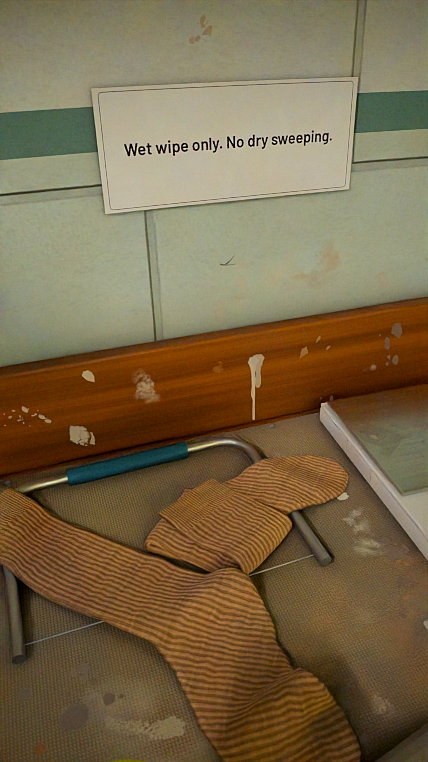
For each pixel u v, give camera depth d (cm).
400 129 55.8
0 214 48.0
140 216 51.9
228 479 56.2
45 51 43.5
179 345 57.1
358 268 61.9
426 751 30.8
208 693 37.0
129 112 47.2
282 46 48.8
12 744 34.9
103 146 47.8
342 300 63.3
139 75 46.4
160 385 58.4
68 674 39.0
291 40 48.8
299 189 55.1
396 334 65.1
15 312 52.4
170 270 55.3
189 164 50.7
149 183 50.4
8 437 55.7
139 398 58.4
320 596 44.1
